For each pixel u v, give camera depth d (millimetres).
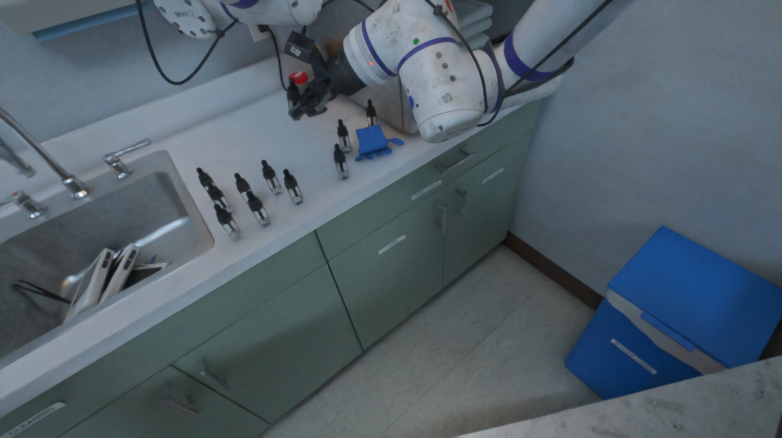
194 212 738
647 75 860
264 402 1051
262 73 1043
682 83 810
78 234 819
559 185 1266
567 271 1469
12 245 746
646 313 818
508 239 1680
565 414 452
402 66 504
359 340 1234
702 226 938
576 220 1286
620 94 935
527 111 1067
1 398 499
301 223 691
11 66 723
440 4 464
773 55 665
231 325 764
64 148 839
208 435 956
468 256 1444
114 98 869
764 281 839
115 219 854
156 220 918
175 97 932
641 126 934
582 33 378
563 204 1297
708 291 836
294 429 1240
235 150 891
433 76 476
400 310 1311
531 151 1289
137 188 850
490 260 1662
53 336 560
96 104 852
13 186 816
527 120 1100
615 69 912
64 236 803
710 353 740
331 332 1069
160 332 649
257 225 697
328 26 877
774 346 803
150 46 403
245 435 1093
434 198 1007
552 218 1380
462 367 1335
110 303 595
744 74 714
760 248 852
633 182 1034
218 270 627
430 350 1392
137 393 698
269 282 763
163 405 769
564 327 1405
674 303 824
